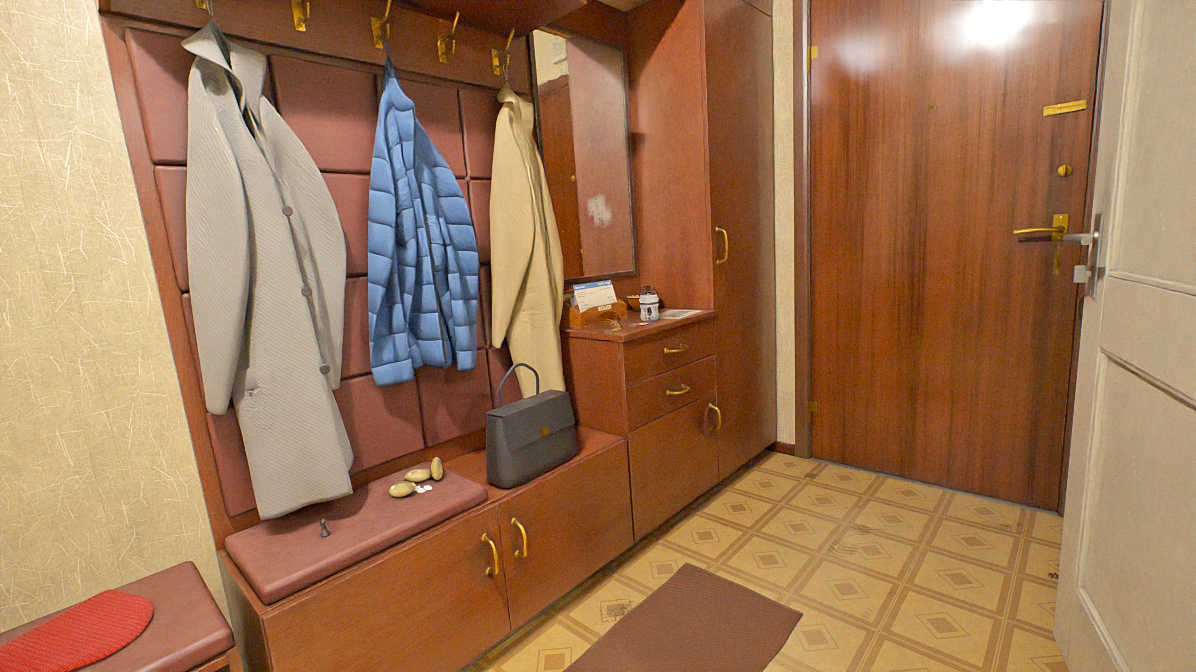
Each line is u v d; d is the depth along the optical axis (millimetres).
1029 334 1872
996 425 1987
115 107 1050
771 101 2306
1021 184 1814
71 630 953
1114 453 1065
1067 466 1854
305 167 1227
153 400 1125
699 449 2061
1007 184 1840
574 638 1473
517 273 1644
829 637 1411
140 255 1093
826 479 2298
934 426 2131
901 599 1534
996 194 1865
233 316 1091
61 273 1011
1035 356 1872
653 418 1823
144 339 1107
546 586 1499
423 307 1412
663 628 1475
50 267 1000
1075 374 1796
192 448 1180
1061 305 1799
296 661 1017
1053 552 1697
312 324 1164
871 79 2065
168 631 944
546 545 1487
